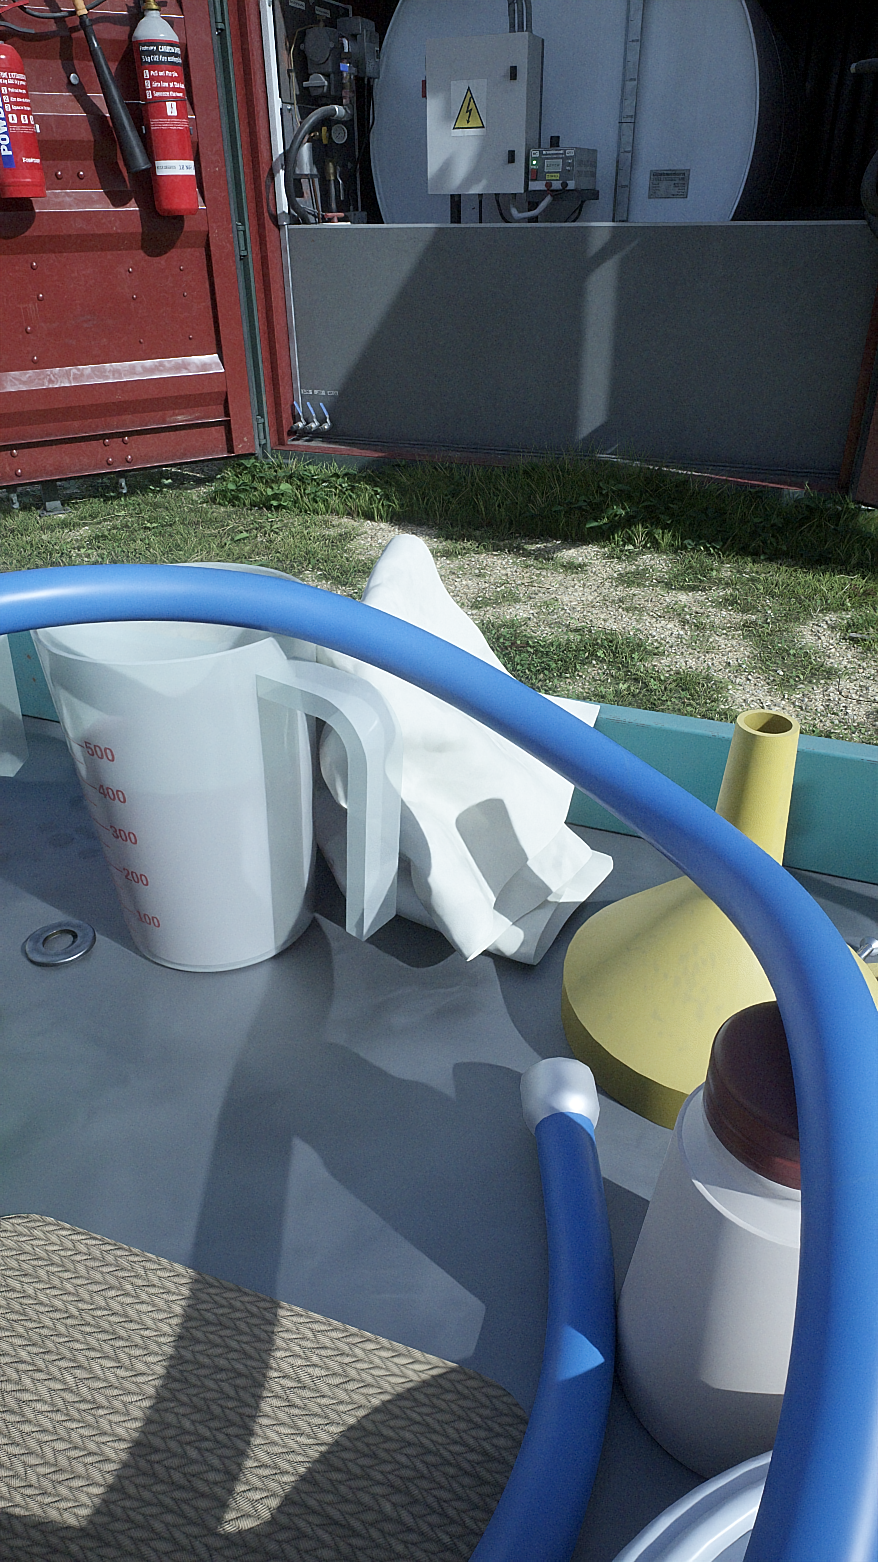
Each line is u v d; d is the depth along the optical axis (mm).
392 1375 246
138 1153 307
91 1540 217
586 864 431
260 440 4172
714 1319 206
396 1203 291
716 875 232
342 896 419
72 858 446
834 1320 142
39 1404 241
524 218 3794
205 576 302
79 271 3535
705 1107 202
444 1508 221
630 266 3584
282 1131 314
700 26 3667
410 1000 364
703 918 315
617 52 3801
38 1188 297
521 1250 277
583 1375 230
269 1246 279
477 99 3663
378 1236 281
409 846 356
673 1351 219
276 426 4234
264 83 3718
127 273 3615
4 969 382
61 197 3402
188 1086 330
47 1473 228
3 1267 273
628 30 3754
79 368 3672
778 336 3516
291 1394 242
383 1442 233
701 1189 200
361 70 3967
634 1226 283
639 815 261
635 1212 287
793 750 288
